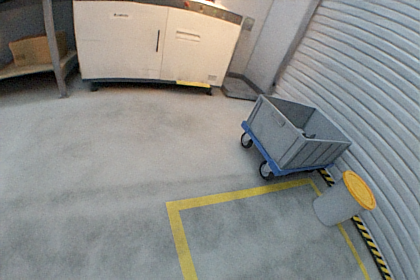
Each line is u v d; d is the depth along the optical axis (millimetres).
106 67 1011
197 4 845
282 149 756
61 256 460
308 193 1022
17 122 746
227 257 634
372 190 830
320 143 707
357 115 878
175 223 672
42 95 973
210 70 1313
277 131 770
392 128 675
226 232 705
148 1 748
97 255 508
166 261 567
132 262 532
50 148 716
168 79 1271
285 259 684
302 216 878
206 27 1000
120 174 747
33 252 425
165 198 734
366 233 850
